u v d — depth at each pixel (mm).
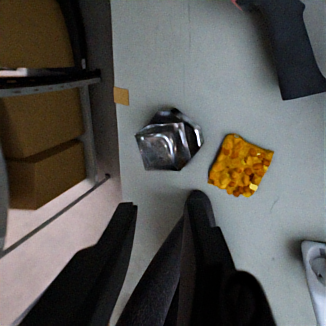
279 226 277
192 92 252
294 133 232
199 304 53
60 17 1119
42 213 1968
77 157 1394
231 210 292
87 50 1320
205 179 287
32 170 1204
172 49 242
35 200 1270
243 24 212
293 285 300
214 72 236
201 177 288
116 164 1572
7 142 1098
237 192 268
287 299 310
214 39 225
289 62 170
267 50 213
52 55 1105
